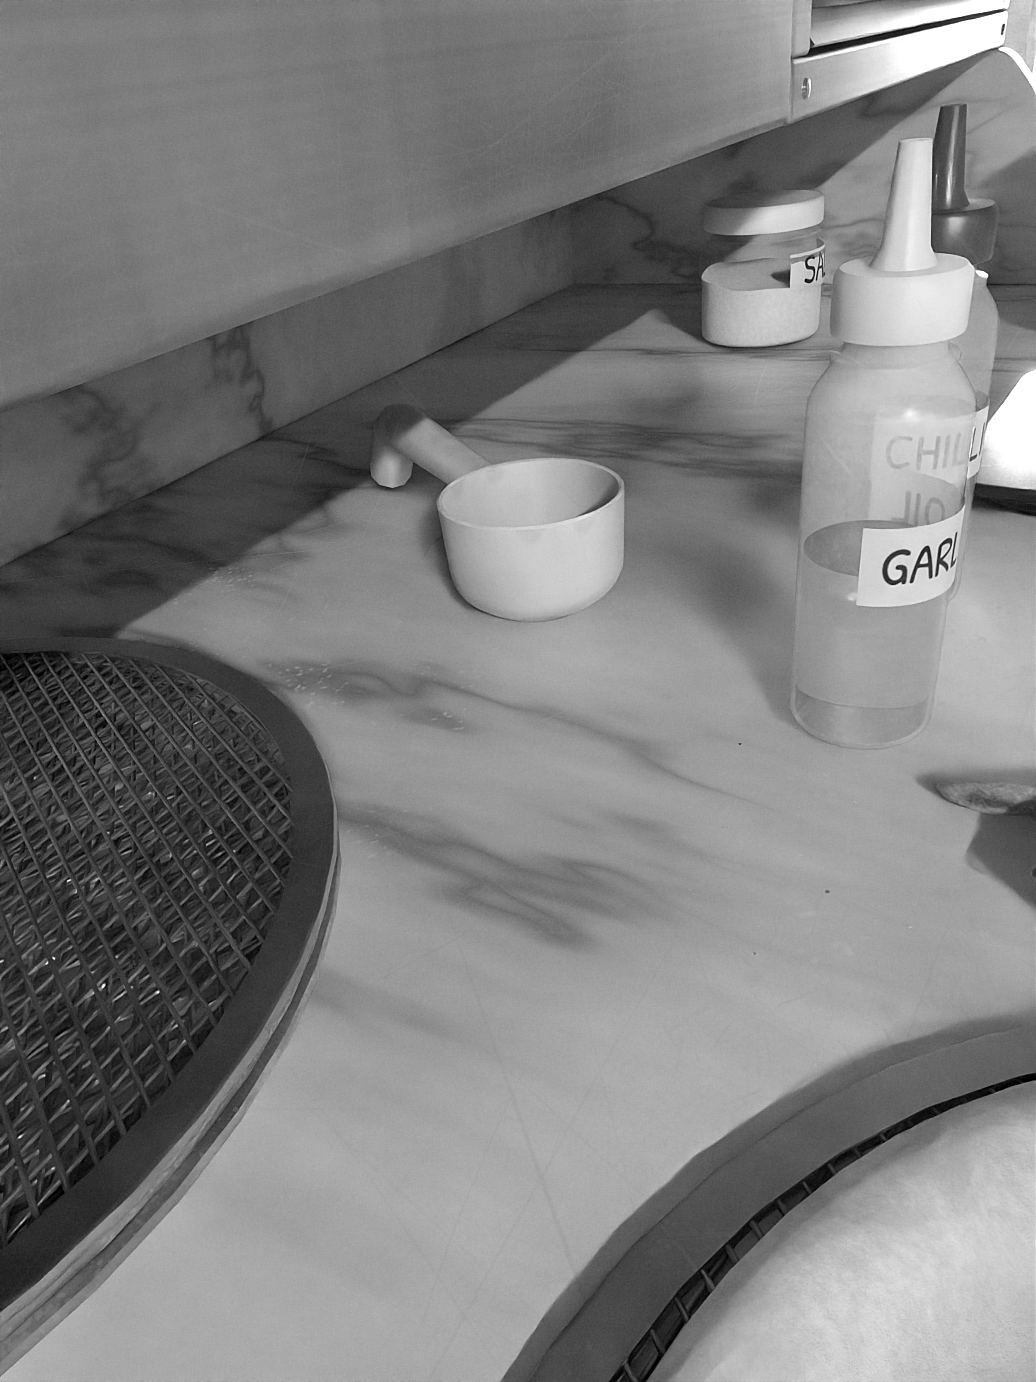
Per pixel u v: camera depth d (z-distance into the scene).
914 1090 0.199
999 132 0.702
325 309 0.643
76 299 0.132
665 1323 0.171
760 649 0.351
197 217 0.146
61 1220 0.186
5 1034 0.237
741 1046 0.216
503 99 0.205
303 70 0.158
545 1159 0.199
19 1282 0.177
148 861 0.272
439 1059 0.221
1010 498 0.400
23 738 0.334
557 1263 0.182
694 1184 0.191
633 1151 0.198
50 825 0.308
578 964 0.240
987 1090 0.199
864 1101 0.198
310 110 0.161
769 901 0.251
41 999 0.248
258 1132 0.211
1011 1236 0.166
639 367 0.664
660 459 0.517
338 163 0.168
